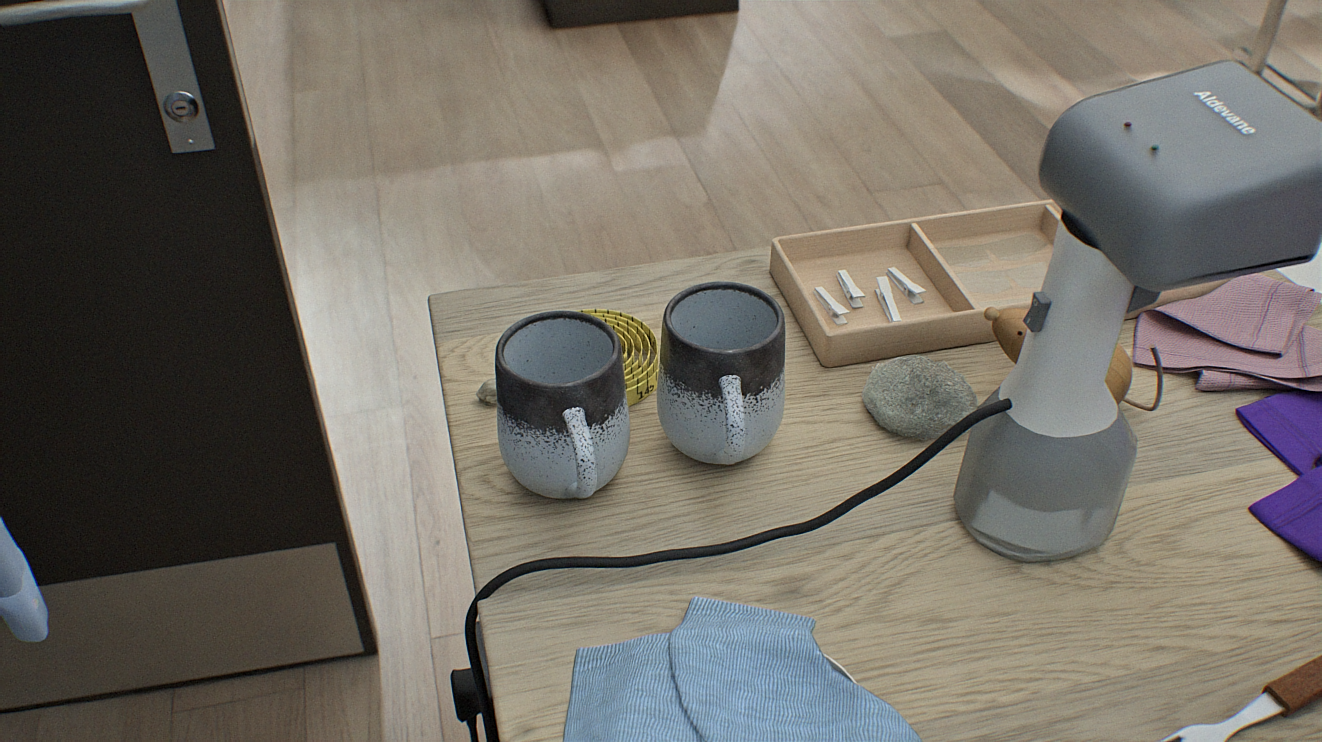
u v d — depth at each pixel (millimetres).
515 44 3432
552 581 699
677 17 3576
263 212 1263
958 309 883
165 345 1344
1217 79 597
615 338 708
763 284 931
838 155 2931
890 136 3006
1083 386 645
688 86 3222
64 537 1495
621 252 2601
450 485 2049
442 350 867
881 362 856
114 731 1668
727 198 2774
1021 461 666
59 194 1201
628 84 3231
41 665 1634
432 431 2156
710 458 753
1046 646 662
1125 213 557
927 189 2806
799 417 810
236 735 1665
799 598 689
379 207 2746
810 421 807
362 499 2023
